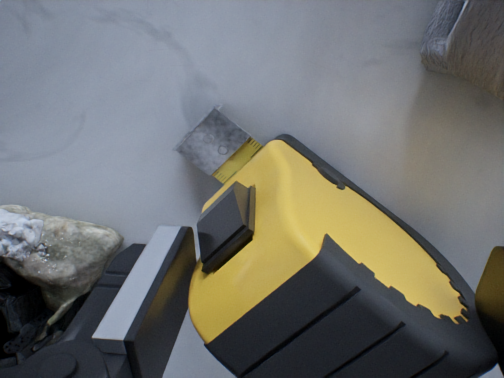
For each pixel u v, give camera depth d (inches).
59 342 2.76
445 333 3.24
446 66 4.22
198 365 6.94
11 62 6.14
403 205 5.63
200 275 3.84
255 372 3.34
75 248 5.97
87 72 5.97
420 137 5.36
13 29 6.00
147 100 5.91
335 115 5.49
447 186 5.46
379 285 3.19
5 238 5.96
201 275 3.82
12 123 6.40
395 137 5.42
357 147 5.54
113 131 6.13
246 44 5.46
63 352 2.62
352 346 3.11
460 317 3.80
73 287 6.11
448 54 4.15
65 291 6.10
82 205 6.55
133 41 5.73
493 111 5.13
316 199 4.06
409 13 5.02
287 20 5.29
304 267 3.09
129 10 5.63
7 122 6.42
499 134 5.18
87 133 6.22
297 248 3.13
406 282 3.74
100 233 6.03
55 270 5.94
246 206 3.89
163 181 6.19
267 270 3.23
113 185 6.36
